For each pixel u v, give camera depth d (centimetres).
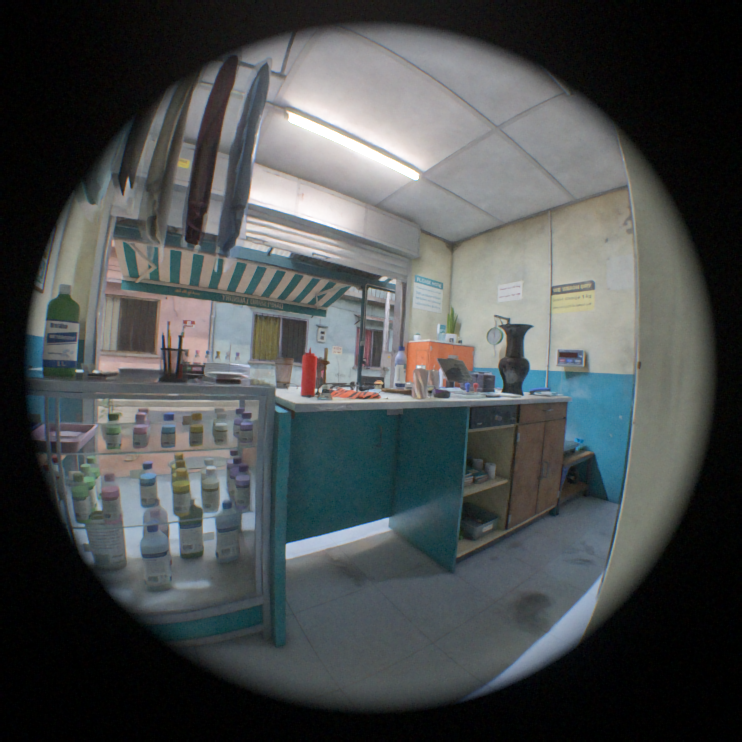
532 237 302.5
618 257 233.7
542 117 170.5
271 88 164.4
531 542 173.0
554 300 282.5
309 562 147.5
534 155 210.3
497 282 337.8
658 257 16.0
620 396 230.9
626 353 228.5
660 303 16.0
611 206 236.2
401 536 178.3
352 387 151.7
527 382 303.2
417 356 334.7
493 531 169.4
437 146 214.8
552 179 235.4
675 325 15.3
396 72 151.4
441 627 108.4
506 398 163.0
